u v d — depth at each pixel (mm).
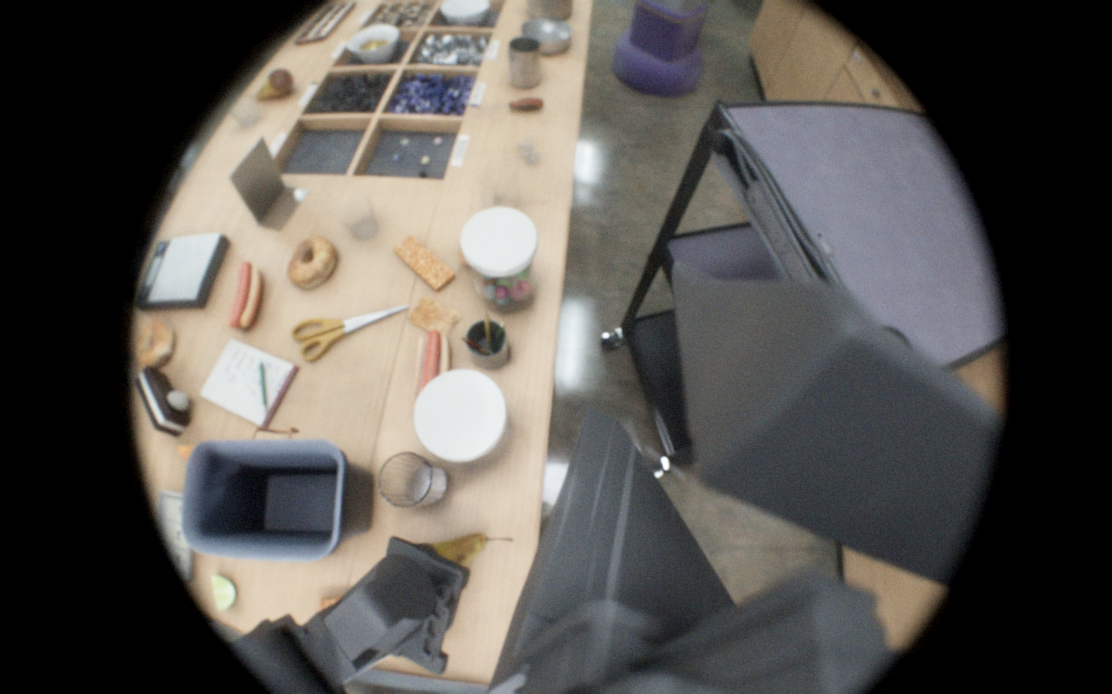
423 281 647
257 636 209
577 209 1848
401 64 852
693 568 103
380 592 251
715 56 2421
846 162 612
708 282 64
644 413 1525
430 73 864
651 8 1844
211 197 689
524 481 548
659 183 1943
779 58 1925
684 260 975
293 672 209
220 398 548
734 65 2401
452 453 423
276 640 218
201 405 548
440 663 359
